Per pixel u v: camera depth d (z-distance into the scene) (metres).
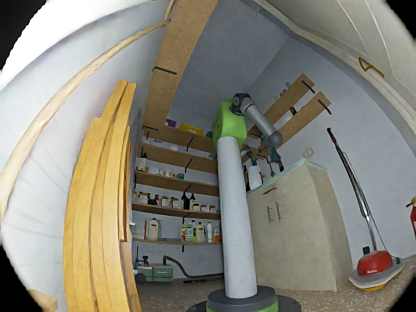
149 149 1.815
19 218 0.093
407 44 0.124
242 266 0.542
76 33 0.135
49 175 0.183
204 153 2.575
